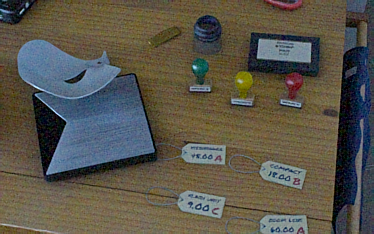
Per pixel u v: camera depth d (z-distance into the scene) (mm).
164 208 935
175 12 1172
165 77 1082
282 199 941
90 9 1180
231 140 1004
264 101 1048
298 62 1073
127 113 1010
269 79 1075
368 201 1854
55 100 1029
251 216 926
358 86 1183
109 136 985
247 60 1101
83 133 989
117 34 1142
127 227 918
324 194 945
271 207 934
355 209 1036
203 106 1044
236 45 1122
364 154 1221
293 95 1021
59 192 954
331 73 1081
